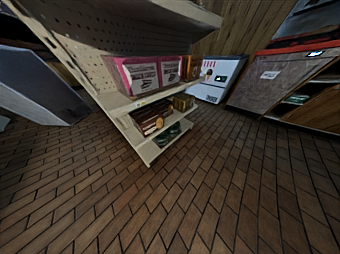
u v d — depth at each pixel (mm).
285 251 542
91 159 930
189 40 675
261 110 1335
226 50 1734
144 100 397
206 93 1823
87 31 332
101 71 402
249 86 1285
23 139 1154
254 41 1469
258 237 563
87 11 317
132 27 407
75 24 313
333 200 720
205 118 1493
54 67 2180
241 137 1158
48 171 856
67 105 1278
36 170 869
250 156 950
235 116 1534
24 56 1002
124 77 304
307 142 1105
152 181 765
